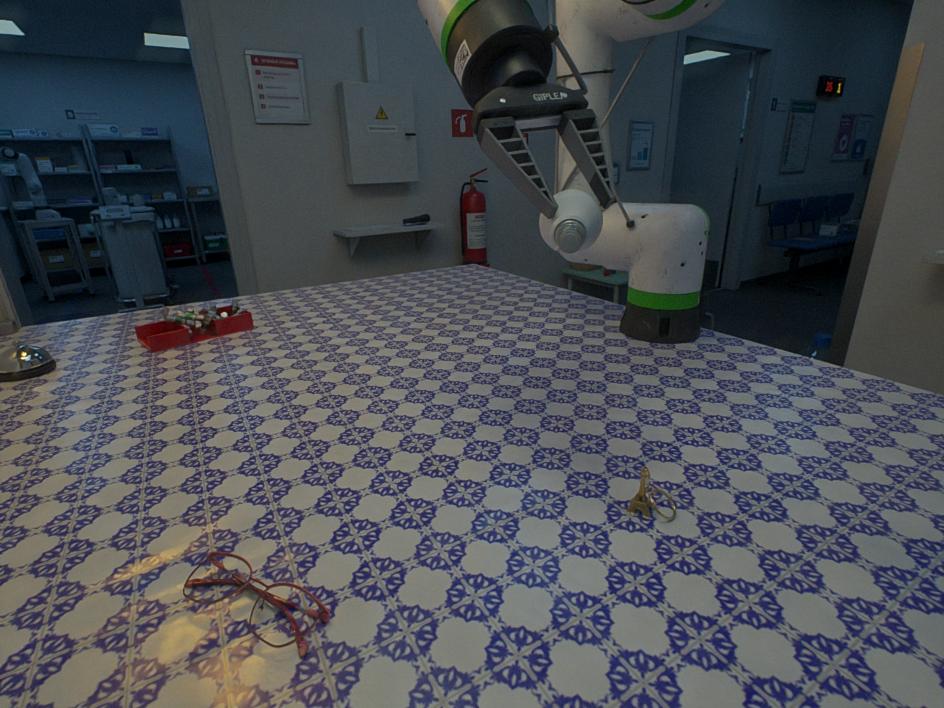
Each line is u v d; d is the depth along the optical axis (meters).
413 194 2.709
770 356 0.852
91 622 0.381
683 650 0.345
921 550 0.425
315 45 2.257
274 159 2.299
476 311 1.174
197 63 2.039
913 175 1.414
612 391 0.740
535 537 0.454
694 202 4.761
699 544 0.440
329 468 0.569
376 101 2.363
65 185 6.165
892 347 1.539
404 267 2.803
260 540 0.461
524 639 0.356
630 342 0.940
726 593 0.389
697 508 0.485
